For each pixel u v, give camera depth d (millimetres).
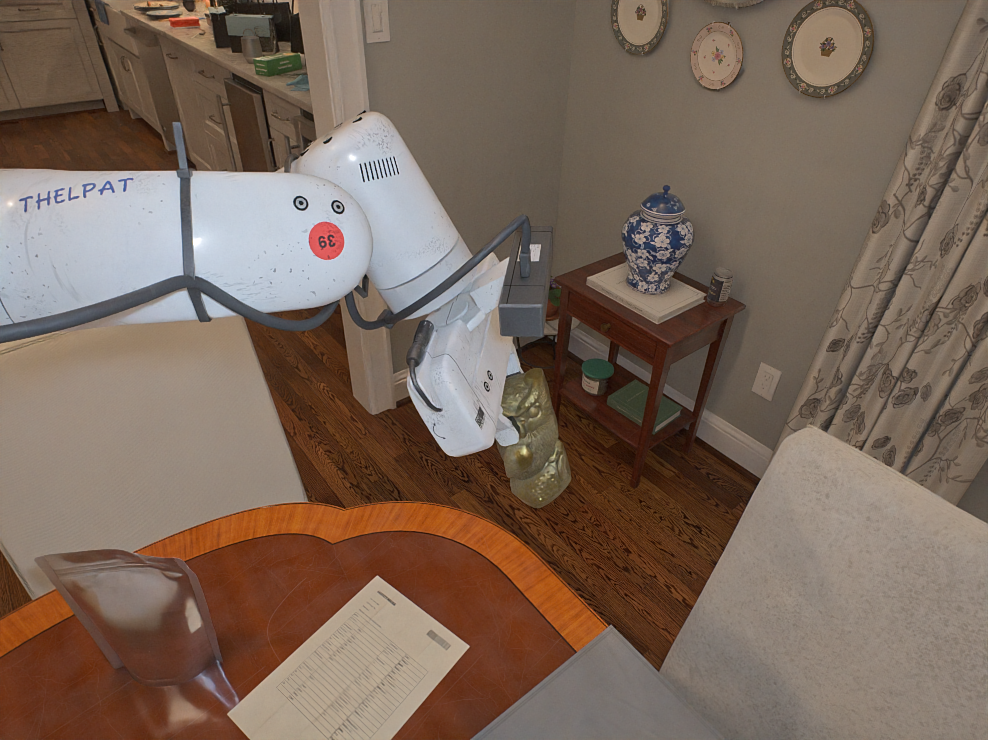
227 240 309
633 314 1762
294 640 793
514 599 848
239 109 2901
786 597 826
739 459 2101
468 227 2159
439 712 726
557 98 2128
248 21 2955
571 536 1872
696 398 2046
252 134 2882
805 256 1685
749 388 1985
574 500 1987
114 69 5127
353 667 766
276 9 3219
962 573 675
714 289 1777
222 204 308
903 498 724
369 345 2116
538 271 444
